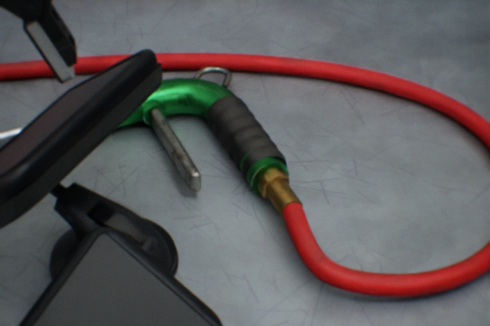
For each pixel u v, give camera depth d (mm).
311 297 563
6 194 482
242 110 651
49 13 487
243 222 609
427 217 612
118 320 433
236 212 615
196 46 751
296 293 566
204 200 623
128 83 539
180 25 772
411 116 688
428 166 648
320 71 712
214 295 564
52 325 414
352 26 772
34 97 703
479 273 567
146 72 551
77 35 762
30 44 753
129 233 558
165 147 648
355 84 711
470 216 613
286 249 592
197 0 800
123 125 670
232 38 759
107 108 526
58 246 581
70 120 507
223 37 760
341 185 634
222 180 637
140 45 751
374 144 665
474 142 667
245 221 609
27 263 582
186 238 598
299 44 753
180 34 763
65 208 558
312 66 713
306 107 695
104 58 718
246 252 590
